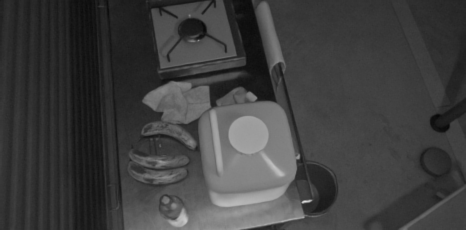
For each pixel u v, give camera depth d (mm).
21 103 1066
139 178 1056
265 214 1064
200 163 1112
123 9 1308
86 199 1489
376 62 2213
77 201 1401
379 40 2273
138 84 1201
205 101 1183
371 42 2265
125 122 1150
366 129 2048
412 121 2078
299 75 2156
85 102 1674
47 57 1310
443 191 1936
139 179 1057
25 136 1058
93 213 1546
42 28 1325
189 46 1184
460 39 2303
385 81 2167
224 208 1066
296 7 2339
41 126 1188
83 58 1749
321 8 2345
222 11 1241
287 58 2196
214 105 1185
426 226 1503
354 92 2131
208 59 1169
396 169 1969
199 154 1122
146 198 1066
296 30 2274
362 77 2170
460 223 1516
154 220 1045
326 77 2159
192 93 1177
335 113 2076
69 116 1450
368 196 1908
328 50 2230
